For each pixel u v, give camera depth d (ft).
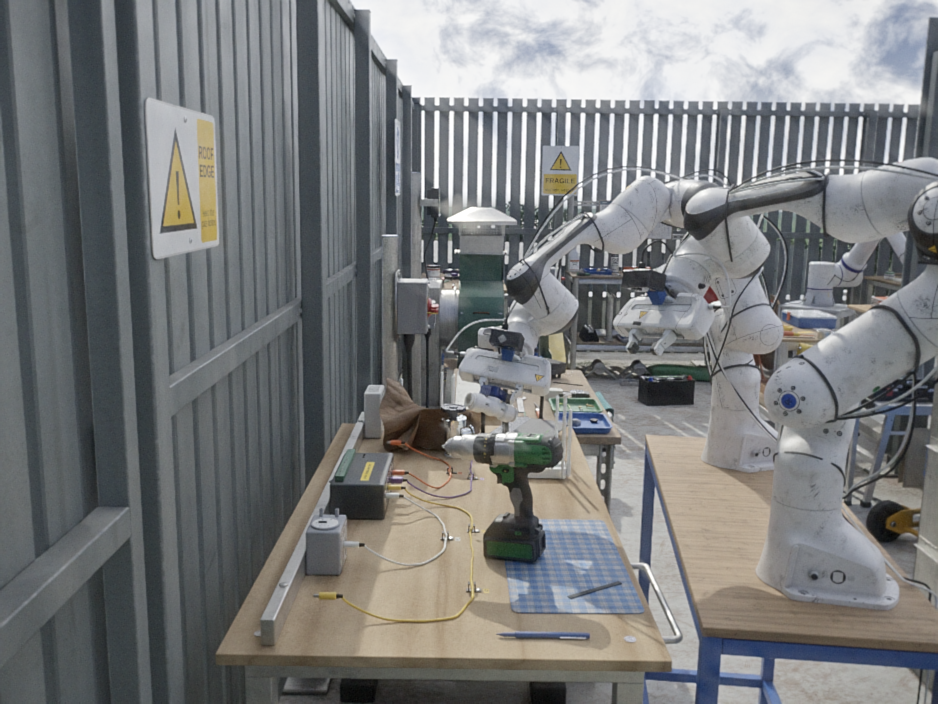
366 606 4.630
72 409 3.388
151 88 3.664
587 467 7.020
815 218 4.762
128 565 3.674
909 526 12.388
